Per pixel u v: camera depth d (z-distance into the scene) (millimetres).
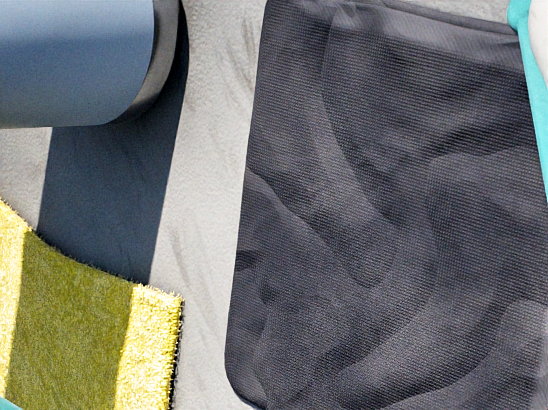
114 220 656
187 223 623
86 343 672
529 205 495
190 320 629
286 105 568
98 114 604
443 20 513
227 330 608
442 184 519
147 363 643
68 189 677
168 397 641
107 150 654
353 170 548
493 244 507
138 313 643
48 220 690
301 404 583
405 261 536
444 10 515
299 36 558
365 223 547
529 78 99
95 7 571
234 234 603
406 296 537
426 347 534
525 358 504
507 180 500
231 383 611
